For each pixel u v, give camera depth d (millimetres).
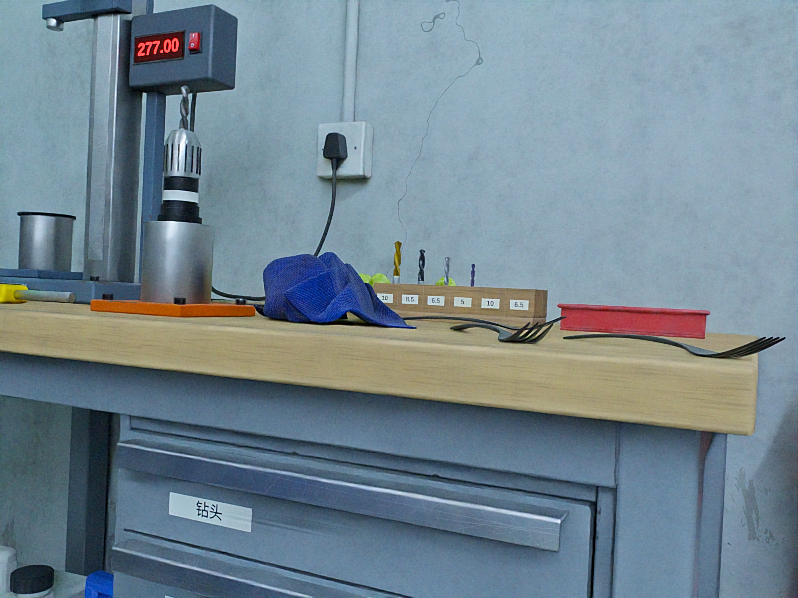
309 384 560
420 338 563
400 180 1194
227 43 1004
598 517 516
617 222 1048
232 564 637
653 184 1028
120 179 1042
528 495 533
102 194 1034
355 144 1189
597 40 1063
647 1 1034
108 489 1460
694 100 1007
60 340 673
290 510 615
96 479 1423
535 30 1102
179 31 998
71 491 1419
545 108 1094
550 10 1093
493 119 1128
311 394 599
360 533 587
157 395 669
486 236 1131
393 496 548
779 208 961
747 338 857
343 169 1198
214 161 1356
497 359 496
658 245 1024
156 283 762
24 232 1080
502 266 1120
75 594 1104
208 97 1363
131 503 690
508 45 1119
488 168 1131
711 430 440
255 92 1318
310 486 579
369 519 584
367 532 584
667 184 1020
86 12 1035
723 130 991
